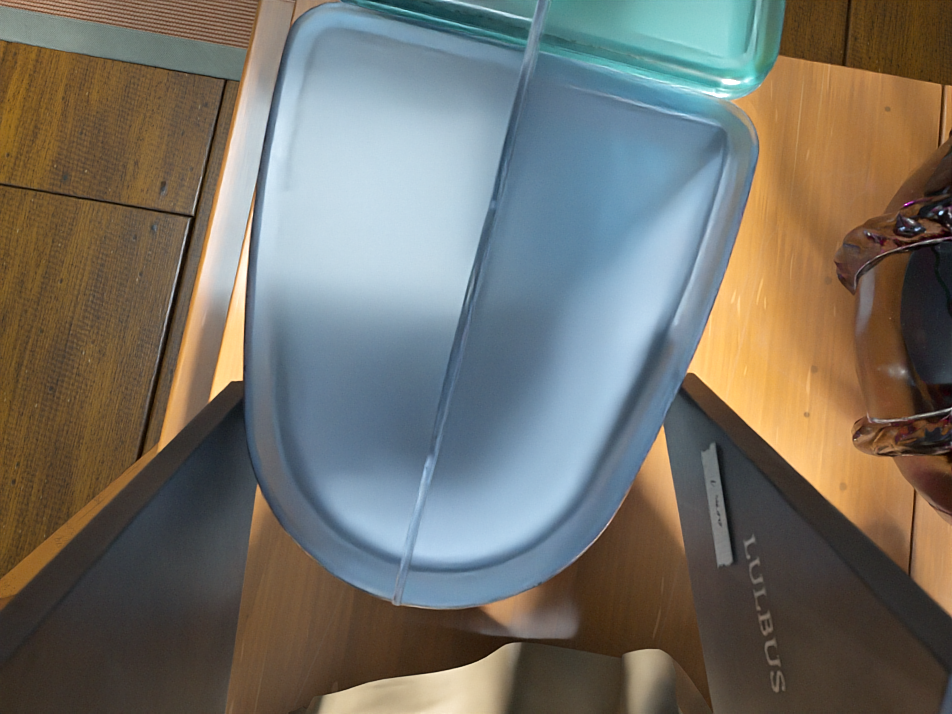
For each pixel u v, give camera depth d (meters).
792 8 1.099
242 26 1.044
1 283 0.980
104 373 0.971
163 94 1.030
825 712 0.068
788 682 0.076
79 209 1.000
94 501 0.935
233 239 0.263
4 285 0.980
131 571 0.072
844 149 0.256
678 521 0.235
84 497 0.947
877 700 0.059
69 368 0.969
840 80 0.260
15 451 0.950
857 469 0.240
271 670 0.222
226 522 0.100
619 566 0.232
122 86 1.029
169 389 0.972
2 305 0.976
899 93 0.260
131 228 1.000
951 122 0.260
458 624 0.227
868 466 0.240
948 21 1.109
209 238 0.262
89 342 0.975
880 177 0.255
